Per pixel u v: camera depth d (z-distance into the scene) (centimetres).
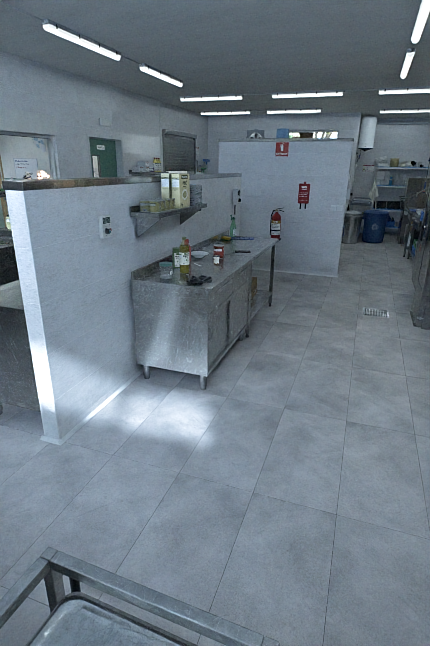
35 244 224.2
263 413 301.8
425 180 921.8
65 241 246.7
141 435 275.2
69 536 199.9
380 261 799.3
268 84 646.7
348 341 429.2
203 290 298.0
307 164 638.6
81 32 404.5
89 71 575.5
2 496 223.2
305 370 366.6
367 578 181.8
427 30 382.4
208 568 185.1
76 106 604.7
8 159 1319.0
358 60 493.3
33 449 260.1
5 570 182.8
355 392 332.0
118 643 69.1
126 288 318.9
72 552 191.7
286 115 1008.1
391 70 541.1
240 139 658.7
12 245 436.6
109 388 314.7
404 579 181.6
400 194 1109.0
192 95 760.3
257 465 249.3
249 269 401.4
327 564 187.9
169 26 382.8
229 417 296.4
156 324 321.4
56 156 582.7
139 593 71.4
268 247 455.8
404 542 199.6
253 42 428.2
